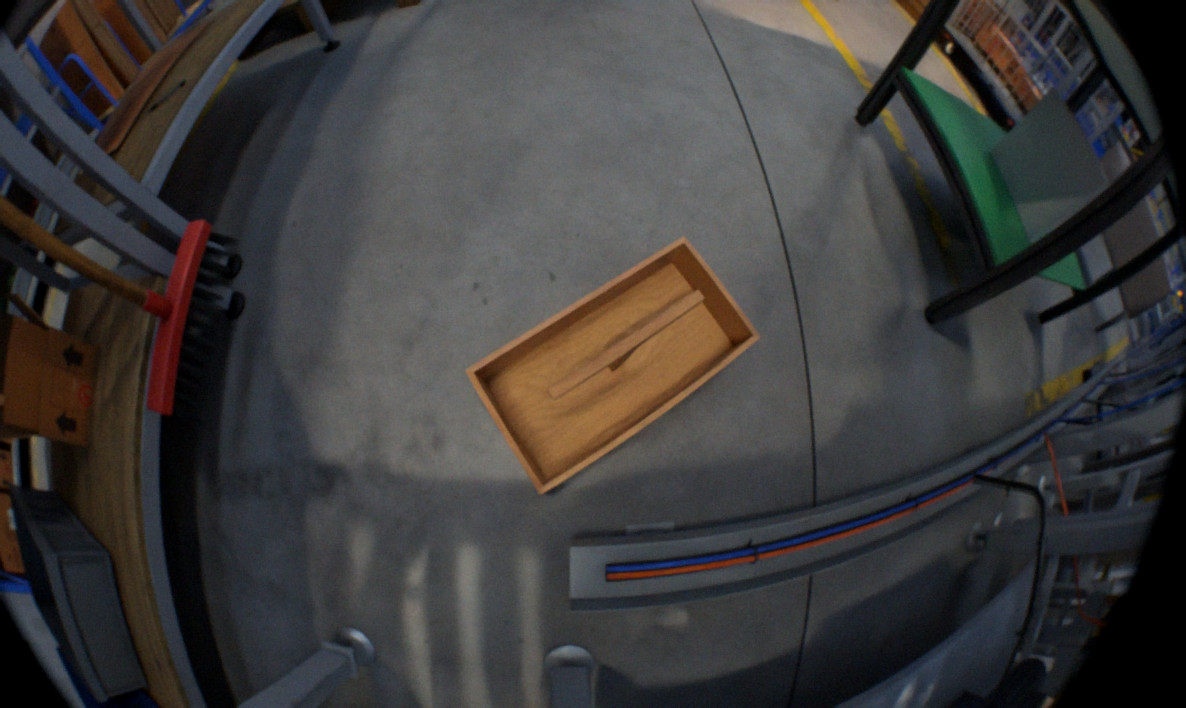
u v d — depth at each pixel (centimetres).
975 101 93.7
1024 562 34.5
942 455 49.4
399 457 51.9
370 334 57.8
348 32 87.5
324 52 84.5
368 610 43.7
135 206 33.7
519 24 83.8
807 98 77.1
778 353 56.8
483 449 52.6
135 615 19.5
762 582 35.1
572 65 77.4
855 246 63.4
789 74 80.0
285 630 40.5
